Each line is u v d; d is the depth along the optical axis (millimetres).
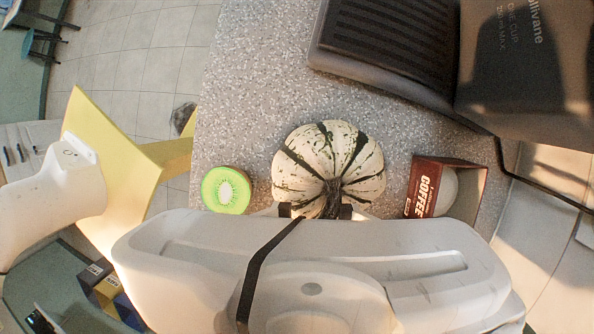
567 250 90
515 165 223
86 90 1054
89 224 336
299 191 167
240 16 197
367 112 218
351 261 81
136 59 1020
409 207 224
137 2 921
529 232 172
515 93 91
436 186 174
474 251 69
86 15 901
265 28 200
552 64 51
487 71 121
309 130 170
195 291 52
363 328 58
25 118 826
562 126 59
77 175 248
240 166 233
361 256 81
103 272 1080
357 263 80
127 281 58
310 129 171
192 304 54
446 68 163
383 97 213
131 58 1017
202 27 988
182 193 1198
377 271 73
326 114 219
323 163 160
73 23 903
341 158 160
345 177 161
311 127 174
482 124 165
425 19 153
